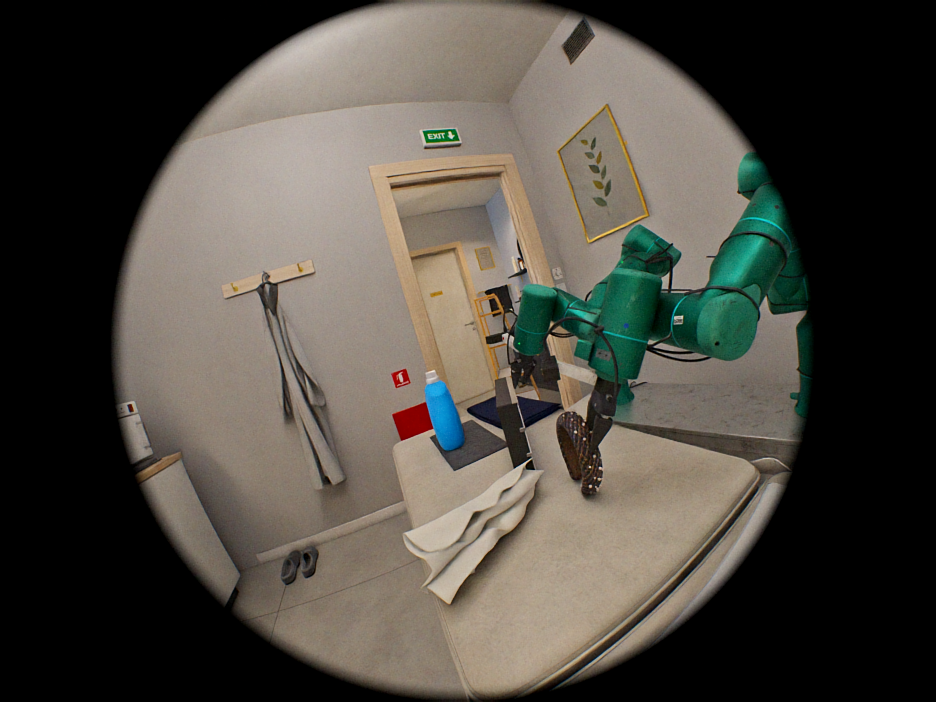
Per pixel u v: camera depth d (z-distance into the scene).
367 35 1.158
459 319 3.994
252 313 1.487
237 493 1.426
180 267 1.339
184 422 1.339
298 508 1.542
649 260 0.752
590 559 0.415
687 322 0.393
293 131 1.541
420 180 1.839
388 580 1.184
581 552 0.435
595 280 1.915
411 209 3.495
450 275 3.960
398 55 1.354
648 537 0.413
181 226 1.333
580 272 2.025
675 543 0.381
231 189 1.429
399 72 1.488
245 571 1.376
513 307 4.182
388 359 1.742
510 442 0.698
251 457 1.465
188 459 1.337
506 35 1.368
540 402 1.199
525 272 3.634
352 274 1.676
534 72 1.672
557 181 1.916
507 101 2.032
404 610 0.994
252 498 1.454
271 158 1.503
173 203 1.308
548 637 0.311
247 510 1.439
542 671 0.273
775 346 0.974
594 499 0.556
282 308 1.467
